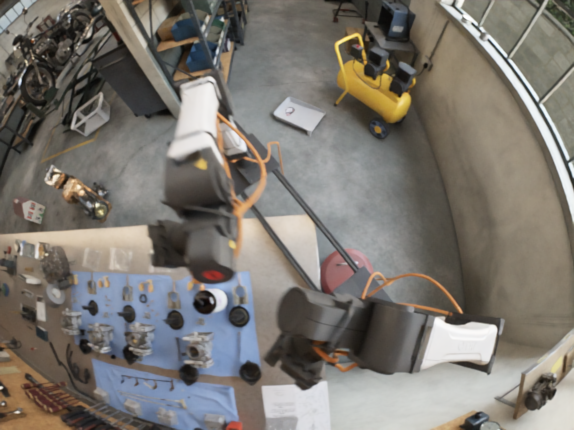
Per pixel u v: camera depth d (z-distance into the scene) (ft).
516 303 2.807
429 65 4.909
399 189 5.621
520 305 2.684
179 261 1.060
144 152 6.534
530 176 2.542
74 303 2.278
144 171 6.298
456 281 4.768
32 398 0.991
